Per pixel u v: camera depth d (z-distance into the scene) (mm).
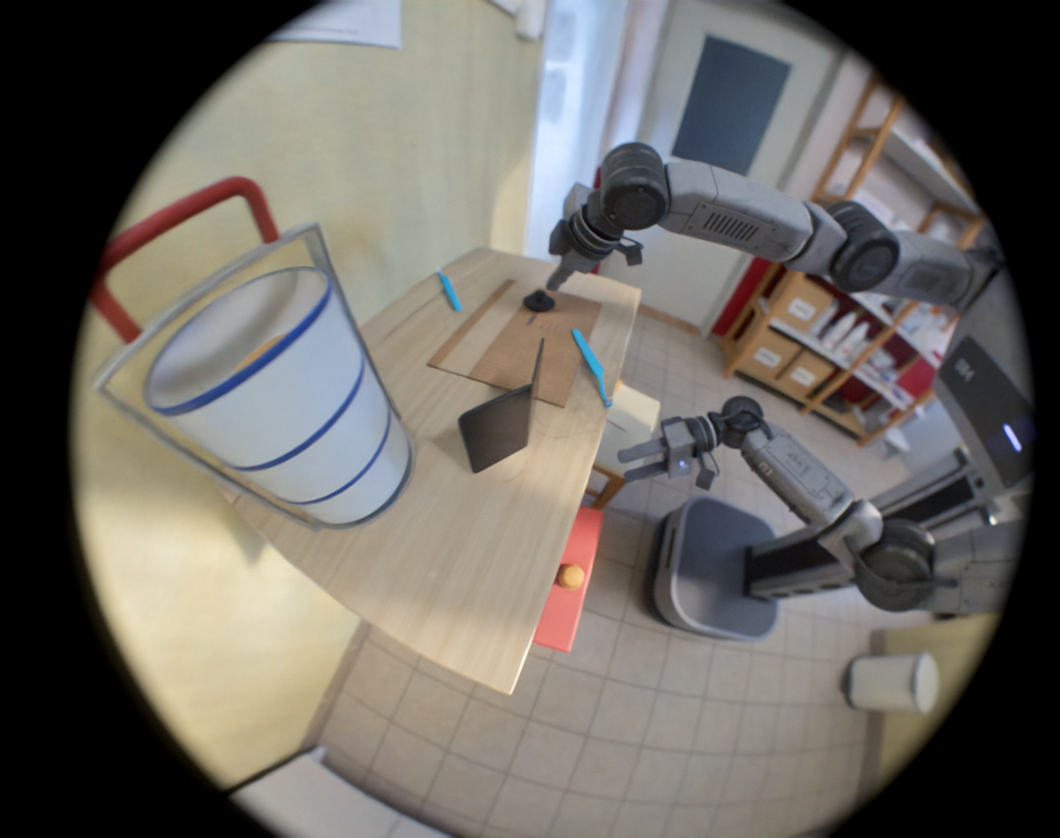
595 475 1143
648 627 822
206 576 211
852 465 1420
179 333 97
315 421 137
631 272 1900
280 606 354
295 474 144
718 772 516
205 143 82
